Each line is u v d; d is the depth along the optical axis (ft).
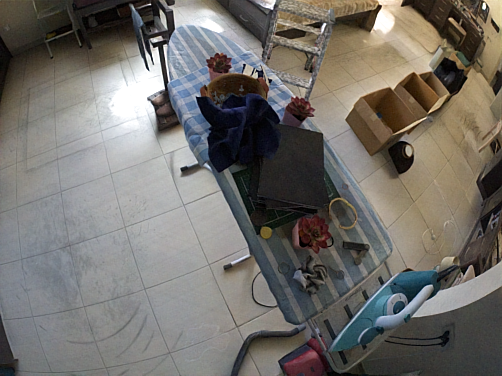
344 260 1.645
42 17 7.101
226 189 2.081
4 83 7.616
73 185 5.300
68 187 5.273
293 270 1.656
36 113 6.638
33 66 8.009
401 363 1.468
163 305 3.869
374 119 4.904
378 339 1.201
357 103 5.288
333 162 2.160
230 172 2.168
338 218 1.853
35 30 8.350
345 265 1.620
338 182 2.041
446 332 0.808
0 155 5.835
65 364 3.053
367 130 5.269
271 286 1.613
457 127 5.636
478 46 6.687
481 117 5.812
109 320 3.686
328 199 1.790
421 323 1.393
